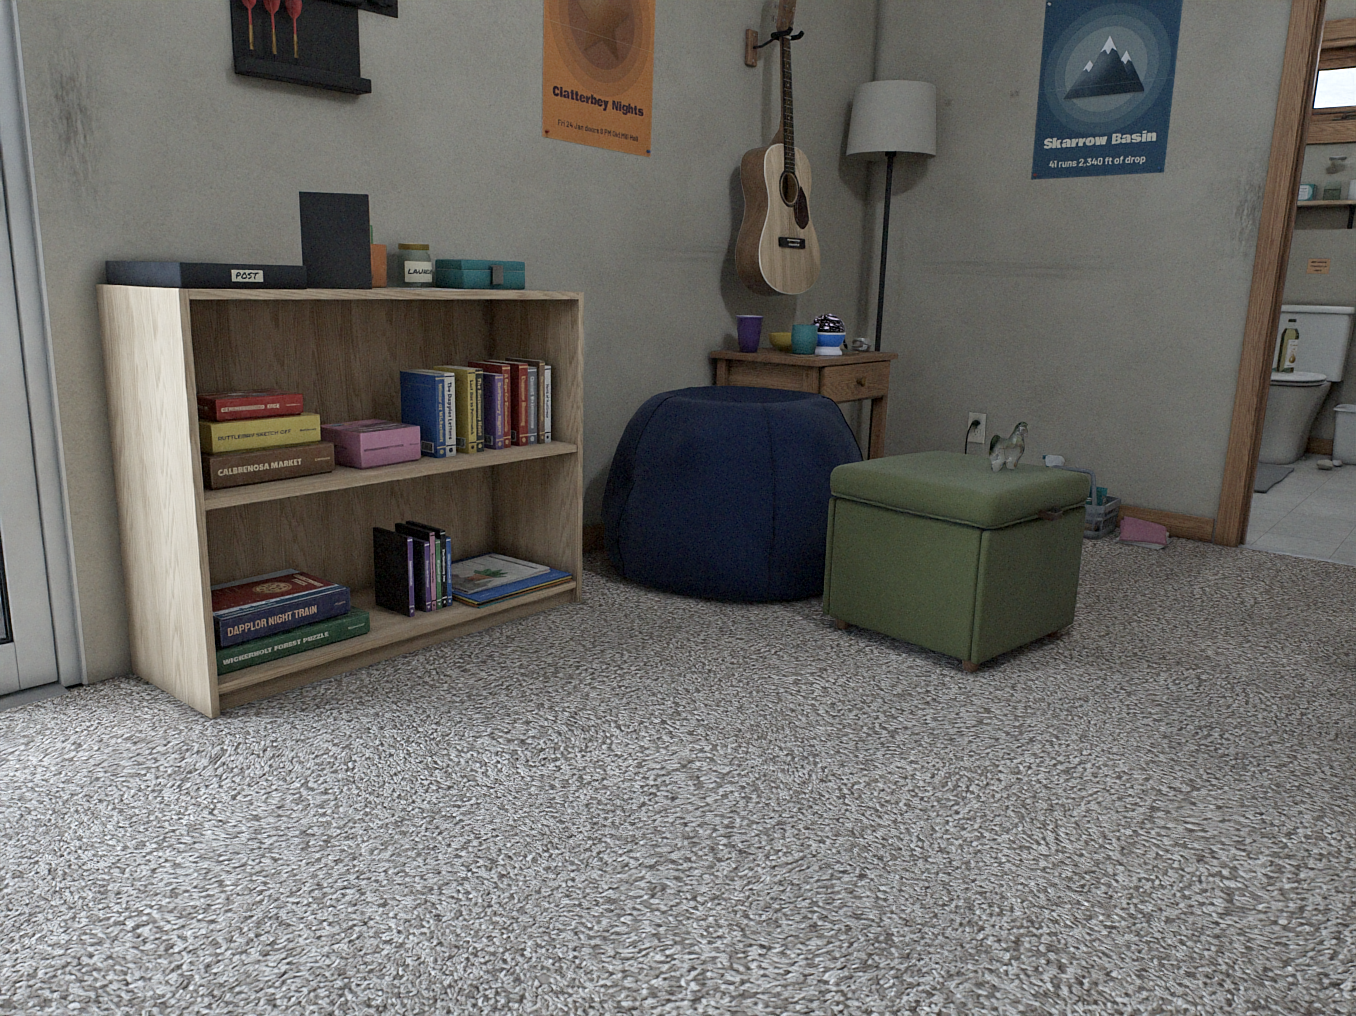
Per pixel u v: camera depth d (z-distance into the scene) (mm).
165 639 2029
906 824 1633
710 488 2634
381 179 2431
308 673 2121
